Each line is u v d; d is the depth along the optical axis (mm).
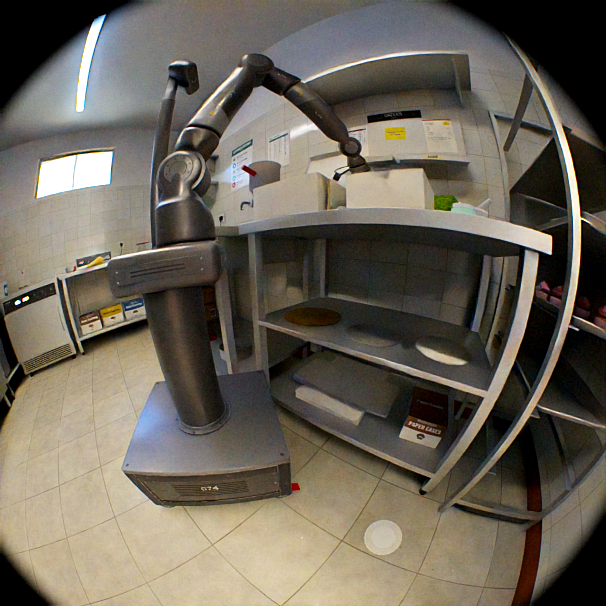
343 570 321
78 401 891
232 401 688
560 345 163
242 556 372
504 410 651
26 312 840
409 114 526
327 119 391
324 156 748
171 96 307
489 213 521
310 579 302
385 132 654
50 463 403
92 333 1561
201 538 409
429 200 386
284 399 907
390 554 340
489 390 332
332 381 978
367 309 961
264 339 880
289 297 1460
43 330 1037
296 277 1365
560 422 274
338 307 991
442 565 231
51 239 1183
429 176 643
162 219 348
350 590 249
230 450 493
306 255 1173
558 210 238
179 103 1269
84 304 1800
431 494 510
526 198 353
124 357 1526
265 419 612
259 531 465
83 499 358
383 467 683
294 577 311
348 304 1045
